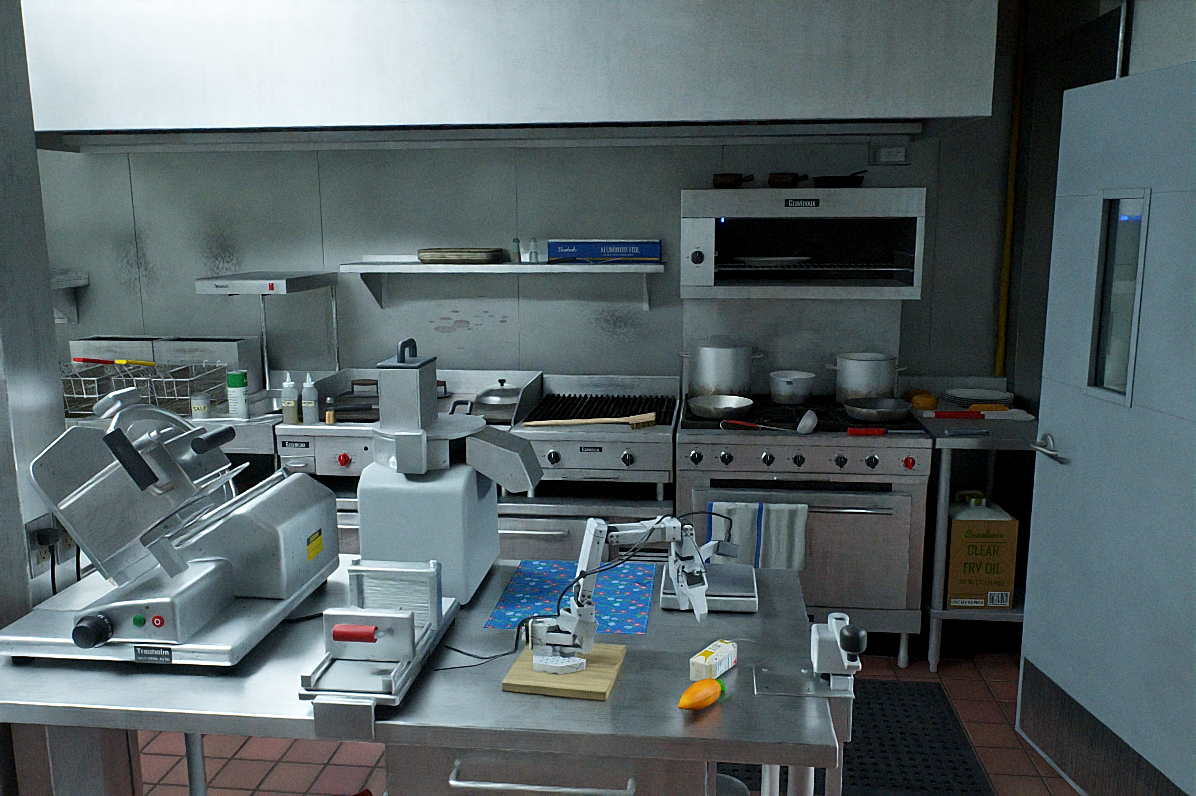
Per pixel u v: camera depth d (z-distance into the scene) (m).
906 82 3.038
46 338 1.968
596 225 4.338
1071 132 2.839
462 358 4.514
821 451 3.524
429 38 3.173
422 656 1.707
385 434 1.990
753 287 3.762
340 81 3.229
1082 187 2.791
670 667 1.744
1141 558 2.566
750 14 3.052
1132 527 2.601
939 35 3.003
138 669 1.746
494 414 3.901
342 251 4.486
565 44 3.129
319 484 2.135
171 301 4.620
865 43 3.031
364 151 4.392
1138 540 2.577
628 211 4.312
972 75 3.013
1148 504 2.533
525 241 4.385
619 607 2.011
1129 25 3.026
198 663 1.706
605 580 2.161
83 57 3.310
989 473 4.179
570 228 4.353
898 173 4.159
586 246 4.202
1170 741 2.469
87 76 3.320
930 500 4.393
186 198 4.522
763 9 3.045
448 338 4.504
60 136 4.384
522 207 4.359
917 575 3.612
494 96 3.183
